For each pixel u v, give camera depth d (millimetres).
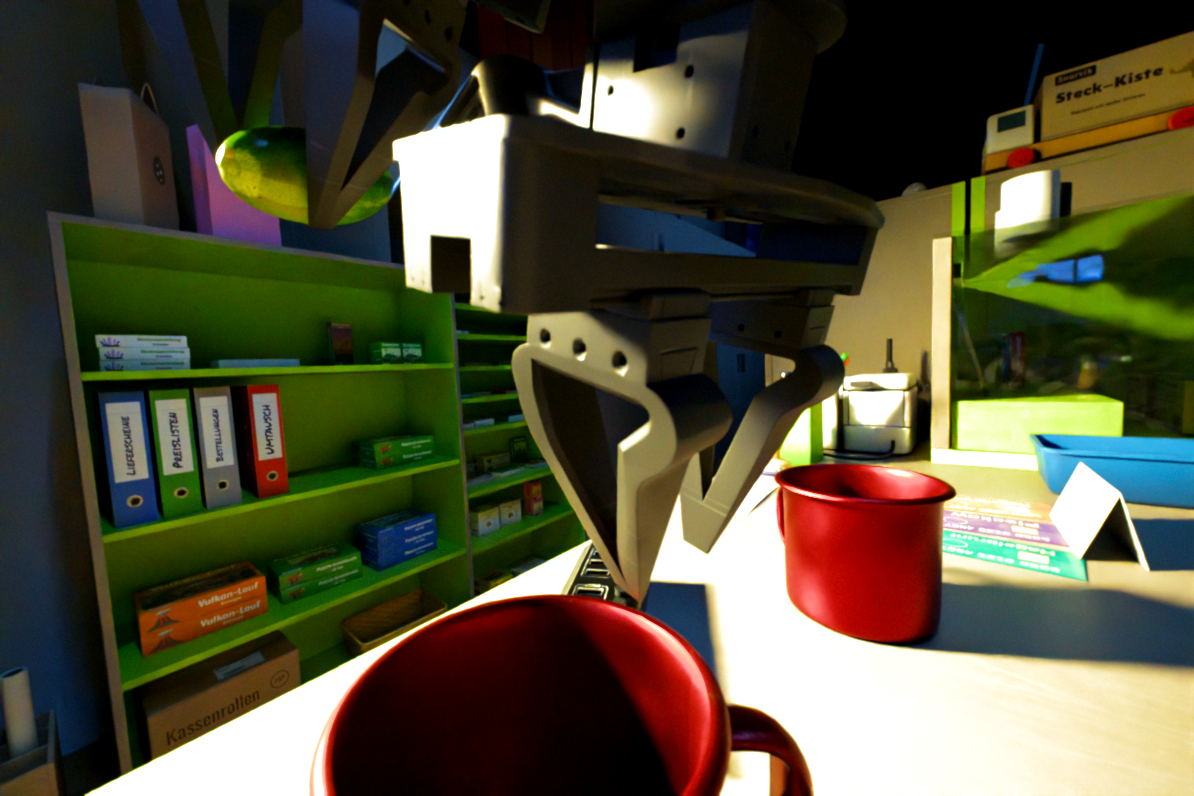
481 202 62
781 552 358
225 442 1198
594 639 141
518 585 325
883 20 4708
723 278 94
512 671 144
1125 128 889
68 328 954
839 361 137
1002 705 193
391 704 117
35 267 1346
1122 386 875
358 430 1797
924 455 668
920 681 210
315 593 1421
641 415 2655
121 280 1288
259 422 1255
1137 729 178
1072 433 538
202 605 1211
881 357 1159
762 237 166
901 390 669
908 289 1110
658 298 81
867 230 141
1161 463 406
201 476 1185
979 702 196
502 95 139
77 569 1417
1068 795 153
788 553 276
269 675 1303
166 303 1361
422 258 79
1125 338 867
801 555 262
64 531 1394
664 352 87
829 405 723
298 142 159
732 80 93
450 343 1684
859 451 704
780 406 135
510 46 3125
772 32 90
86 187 1446
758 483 560
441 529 1843
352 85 130
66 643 1399
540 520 2105
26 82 1332
